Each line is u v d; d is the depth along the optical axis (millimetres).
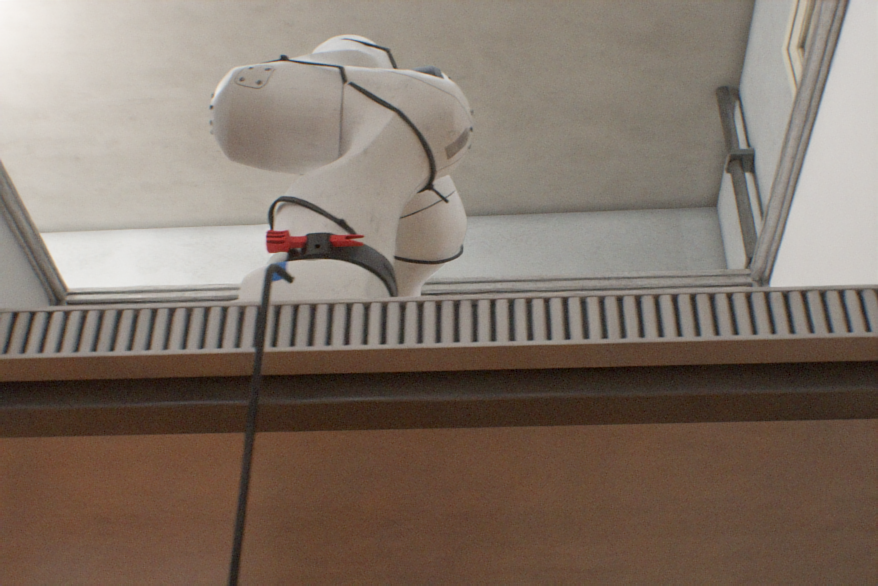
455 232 1587
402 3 2672
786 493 1035
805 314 809
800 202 1964
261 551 1144
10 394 852
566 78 2855
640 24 2717
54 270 2233
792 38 2282
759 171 2680
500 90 2889
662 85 2872
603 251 3176
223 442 968
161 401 842
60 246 3318
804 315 806
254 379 767
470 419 851
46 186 3190
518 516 1077
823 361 830
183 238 3304
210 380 850
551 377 835
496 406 836
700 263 3131
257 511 1072
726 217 3103
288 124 1128
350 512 1072
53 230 3343
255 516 1081
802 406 833
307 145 1137
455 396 830
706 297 818
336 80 1139
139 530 1107
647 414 844
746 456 981
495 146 3050
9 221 2086
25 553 1152
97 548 1141
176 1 2672
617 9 2681
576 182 3162
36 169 3135
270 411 844
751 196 2777
